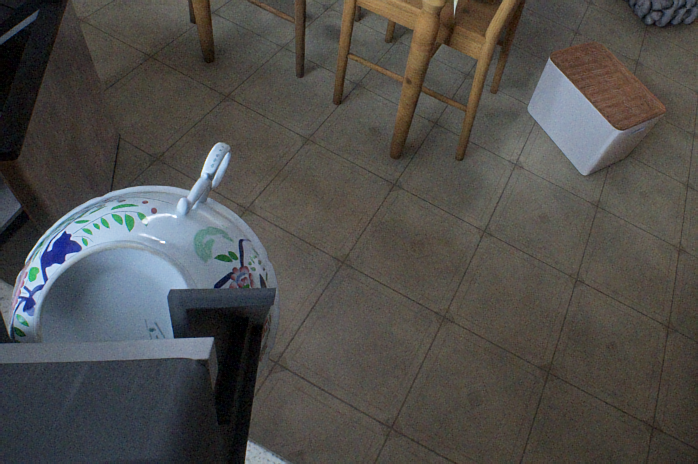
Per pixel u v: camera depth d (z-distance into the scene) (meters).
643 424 1.248
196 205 0.193
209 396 0.077
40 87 0.882
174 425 0.065
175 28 1.690
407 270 1.356
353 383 1.154
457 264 1.402
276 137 1.516
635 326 1.412
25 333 0.156
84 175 1.090
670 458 1.210
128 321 0.156
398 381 1.180
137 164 1.355
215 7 1.796
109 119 1.287
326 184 1.458
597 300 1.435
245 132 1.501
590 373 1.299
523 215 1.555
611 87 1.635
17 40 1.119
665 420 1.266
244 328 0.135
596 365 1.316
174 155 1.398
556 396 1.243
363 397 1.141
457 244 1.440
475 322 1.312
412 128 1.663
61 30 0.985
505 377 1.243
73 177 1.025
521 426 1.181
